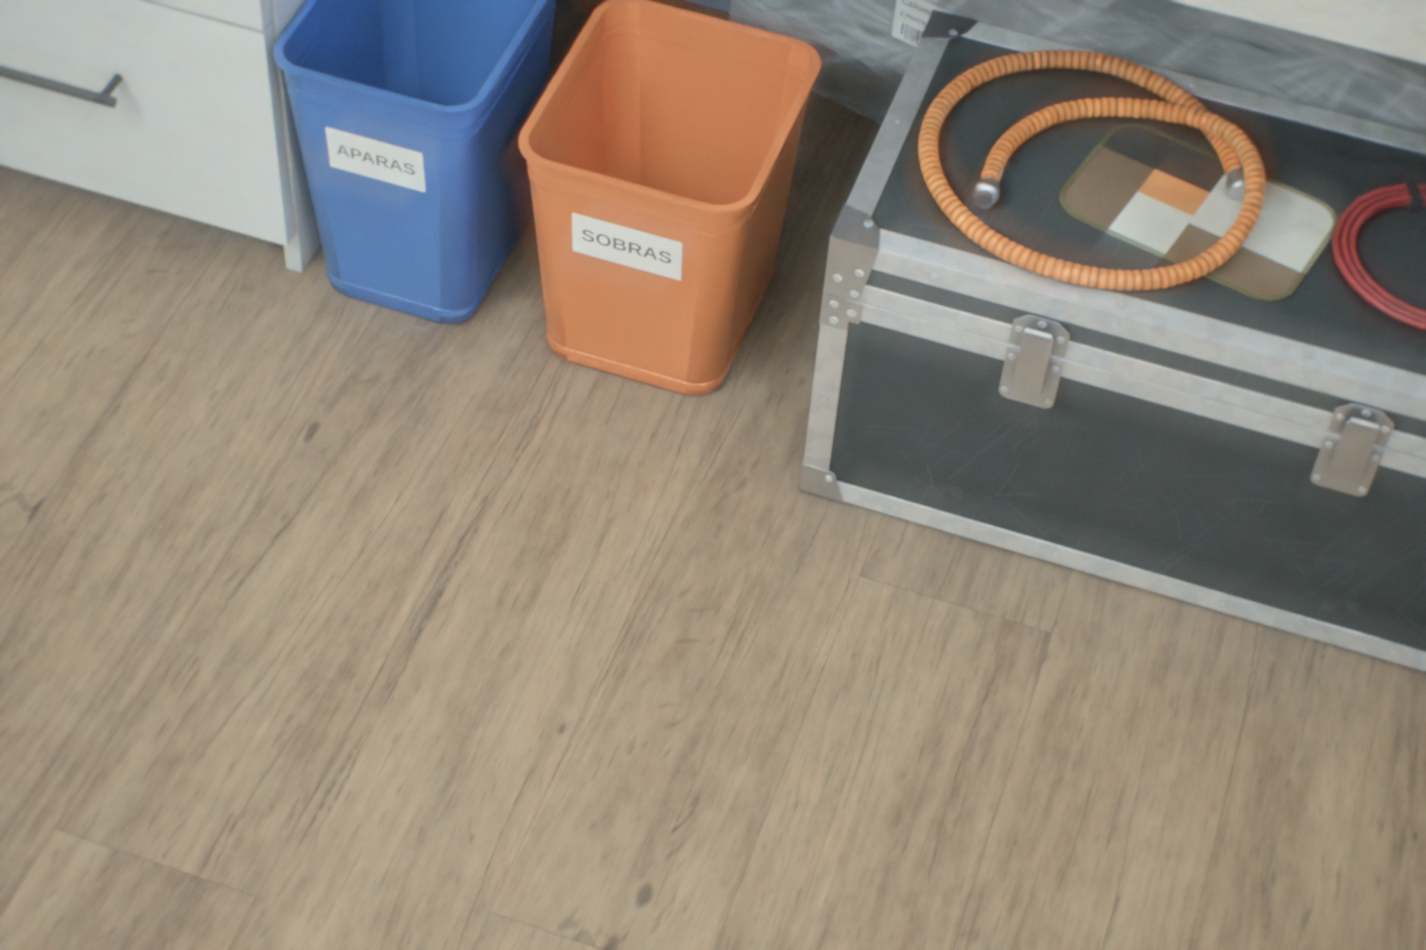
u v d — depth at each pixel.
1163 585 2.162
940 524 2.203
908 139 2.075
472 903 1.936
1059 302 1.958
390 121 2.151
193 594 2.125
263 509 2.192
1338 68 2.200
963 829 2.006
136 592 2.123
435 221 2.236
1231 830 2.020
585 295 2.243
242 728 2.035
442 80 2.410
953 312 2.005
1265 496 2.042
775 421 2.296
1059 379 2.022
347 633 2.106
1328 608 2.115
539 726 2.052
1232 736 2.083
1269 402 1.961
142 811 1.976
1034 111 2.108
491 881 1.950
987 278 1.965
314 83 2.146
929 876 1.975
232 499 2.198
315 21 2.210
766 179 2.124
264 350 2.322
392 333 2.345
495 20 2.337
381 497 2.209
